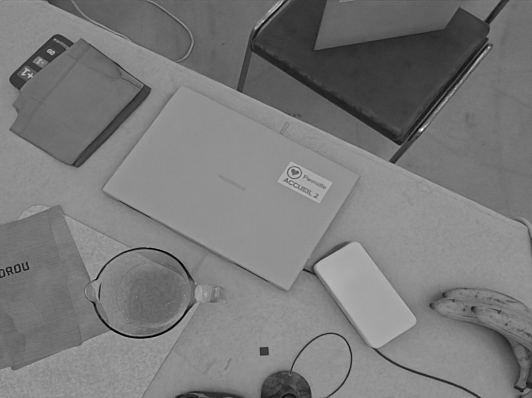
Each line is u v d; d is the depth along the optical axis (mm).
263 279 723
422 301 734
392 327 696
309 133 795
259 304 728
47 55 800
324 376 705
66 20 834
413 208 769
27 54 817
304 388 689
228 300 728
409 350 717
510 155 1584
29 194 759
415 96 1122
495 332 726
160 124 770
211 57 1643
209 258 742
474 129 1603
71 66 794
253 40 1155
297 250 727
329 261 716
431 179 1558
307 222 738
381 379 706
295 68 1137
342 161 785
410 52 1149
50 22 832
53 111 775
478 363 715
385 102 1117
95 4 1681
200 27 1670
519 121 1614
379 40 1155
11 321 708
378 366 710
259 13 1688
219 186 748
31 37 824
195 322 719
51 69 790
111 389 692
